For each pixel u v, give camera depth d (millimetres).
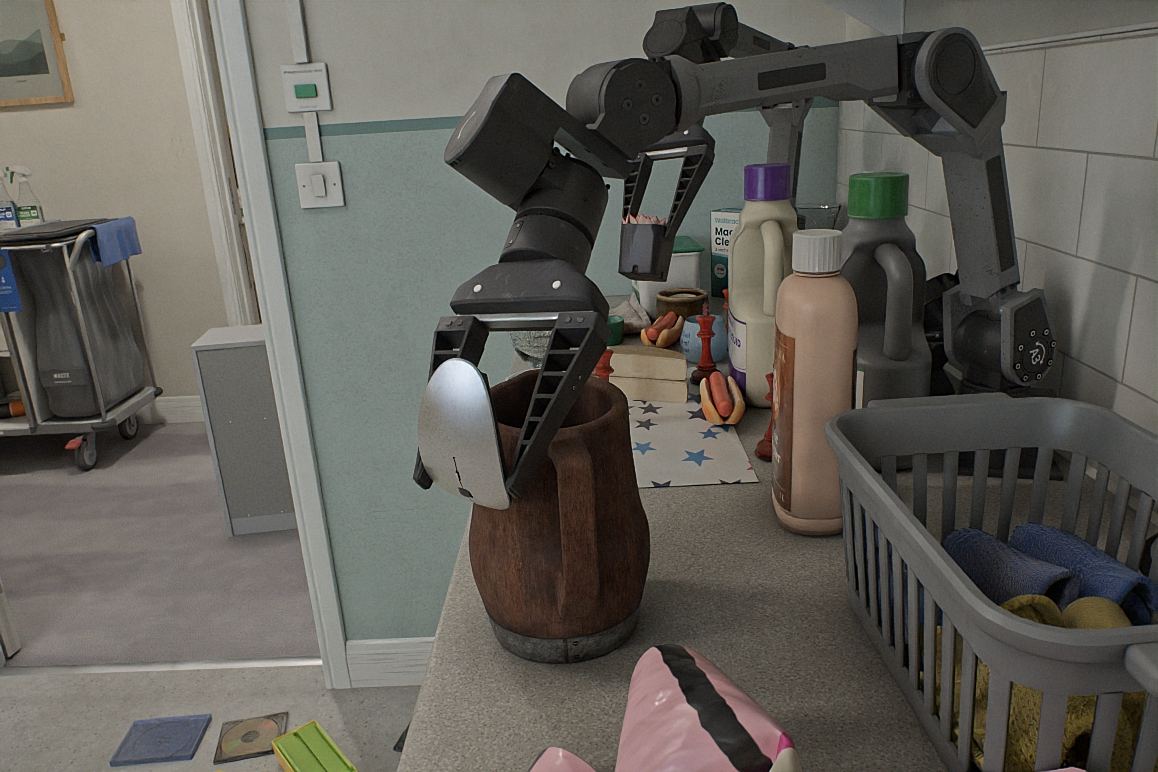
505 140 563
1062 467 848
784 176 1020
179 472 3330
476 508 593
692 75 607
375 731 1860
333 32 1580
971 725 437
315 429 1824
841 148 1610
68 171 3571
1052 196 879
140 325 3645
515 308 568
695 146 1046
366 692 1989
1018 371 793
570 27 1575
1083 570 566
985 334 816
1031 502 654
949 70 671
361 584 1940
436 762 509
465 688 574
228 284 3700
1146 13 728
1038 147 901
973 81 683
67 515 3006
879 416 637
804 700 544
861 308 864
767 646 600
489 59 1593
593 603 550
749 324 1027
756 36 1198
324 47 1588
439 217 1684
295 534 2775
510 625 589
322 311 1744
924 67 664
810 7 1562
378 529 1897
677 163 1650
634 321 1481
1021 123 934
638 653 600
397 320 1749
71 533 2867
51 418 3403
